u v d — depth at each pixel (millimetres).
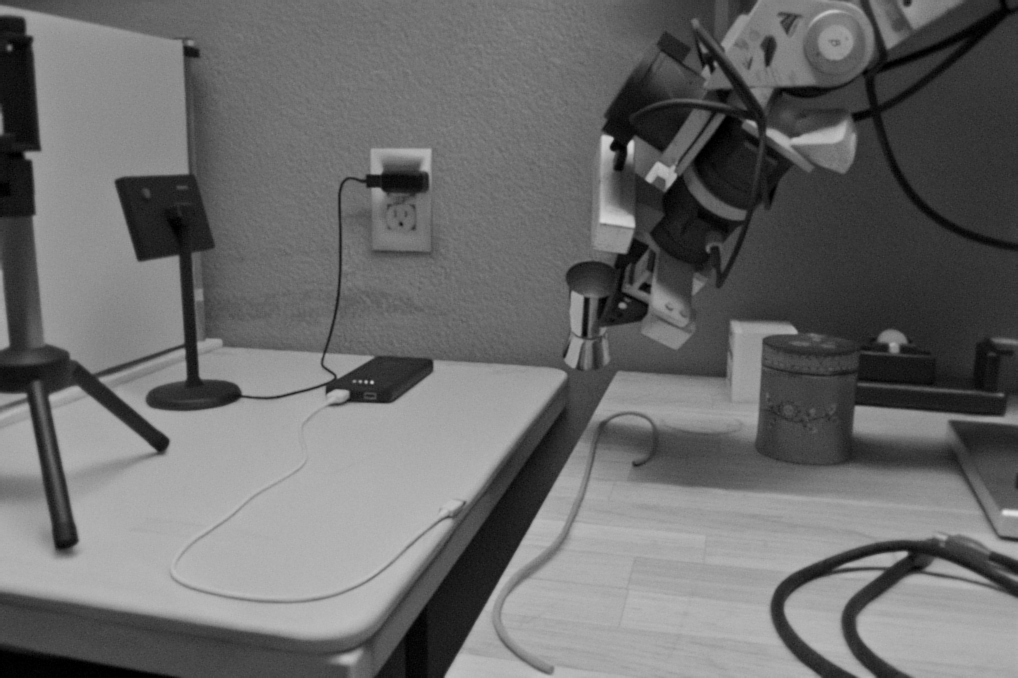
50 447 537
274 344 1094
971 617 451
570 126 961
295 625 442
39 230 798
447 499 611
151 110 946
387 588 483
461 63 975
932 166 884
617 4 925
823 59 529
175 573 489
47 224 808
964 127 871
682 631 440
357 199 1033
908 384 837
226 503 599
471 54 971
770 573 503
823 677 399
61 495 523
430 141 1000
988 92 859
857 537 551
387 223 1028
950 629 440
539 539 547
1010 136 862
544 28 947
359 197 1032
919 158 886
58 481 527
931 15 528
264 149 1048
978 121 866
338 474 657
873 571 505
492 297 1018
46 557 512
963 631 438
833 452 685
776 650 422
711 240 583
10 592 477
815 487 637
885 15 533
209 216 1082
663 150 578
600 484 642
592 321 697
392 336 1056
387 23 986
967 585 486
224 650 455
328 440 736
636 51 930
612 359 999
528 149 976
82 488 621
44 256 807
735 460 694
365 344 1066
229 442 728
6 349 574
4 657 1189
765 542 544
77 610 468
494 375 963
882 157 894
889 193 899
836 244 921
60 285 829
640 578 497
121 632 469
